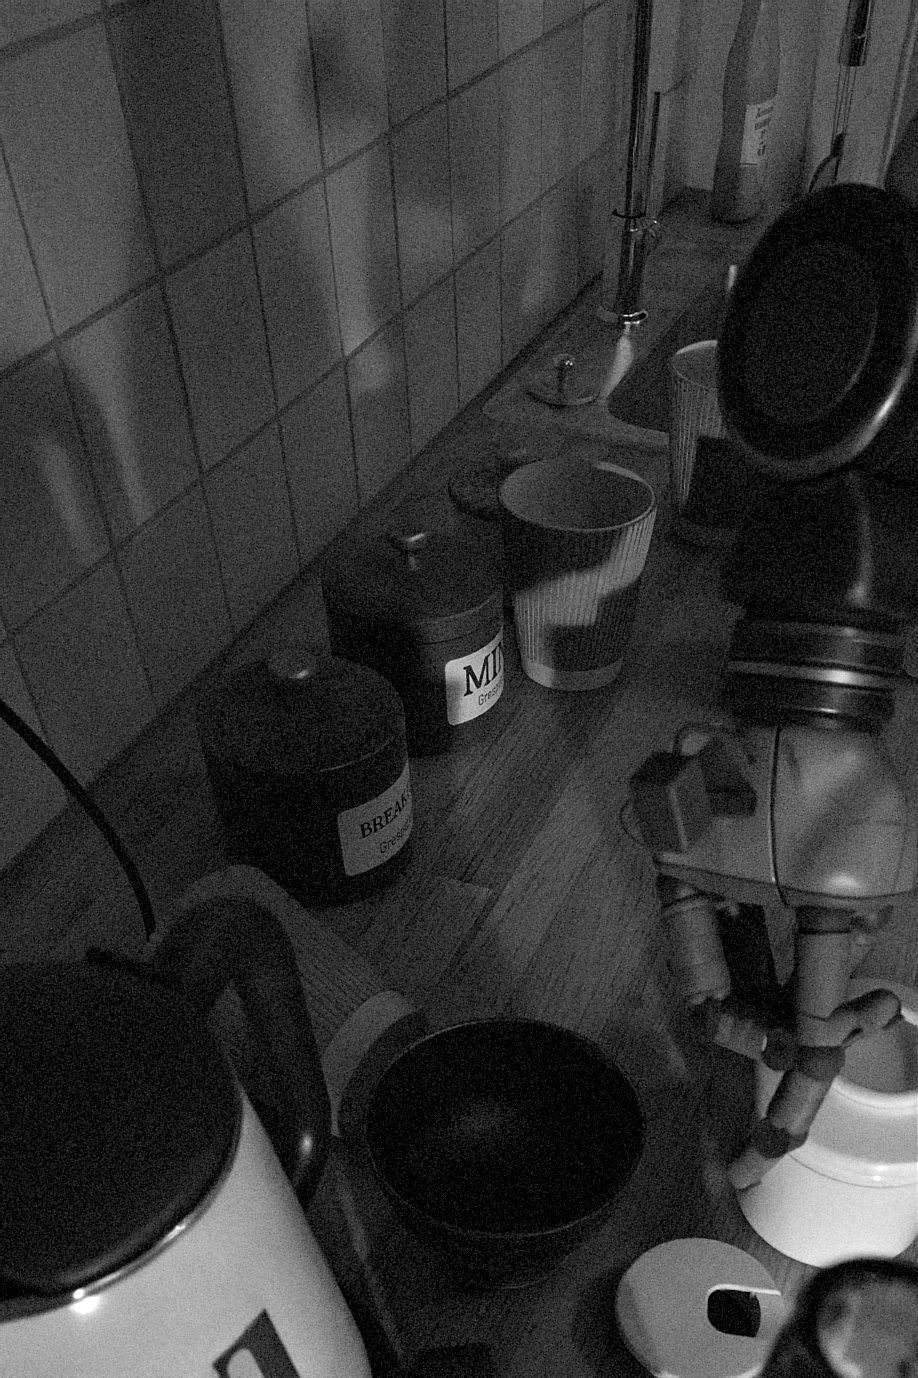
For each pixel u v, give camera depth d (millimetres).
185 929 361
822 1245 531
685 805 358
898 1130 481
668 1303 510
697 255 1289
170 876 686
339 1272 539
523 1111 547
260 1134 338
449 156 902
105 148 593
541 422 1036
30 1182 287
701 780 360
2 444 589
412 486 967
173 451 708
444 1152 540
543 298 1135
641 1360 497
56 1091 302
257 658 817
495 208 991
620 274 1133
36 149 555
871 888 396
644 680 822
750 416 357
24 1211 283
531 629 778
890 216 319
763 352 348
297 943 532
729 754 399
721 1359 496
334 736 615
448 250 940
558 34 1004
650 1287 514
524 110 988
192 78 633
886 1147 477
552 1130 546
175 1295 305
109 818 714
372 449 922
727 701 403
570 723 789
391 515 938
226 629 813
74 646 679
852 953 437
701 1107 604
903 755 785
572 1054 520
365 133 790
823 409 342
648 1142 590
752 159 1316
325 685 640
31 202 561
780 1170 511
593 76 1091
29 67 539
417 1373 467
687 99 1336
